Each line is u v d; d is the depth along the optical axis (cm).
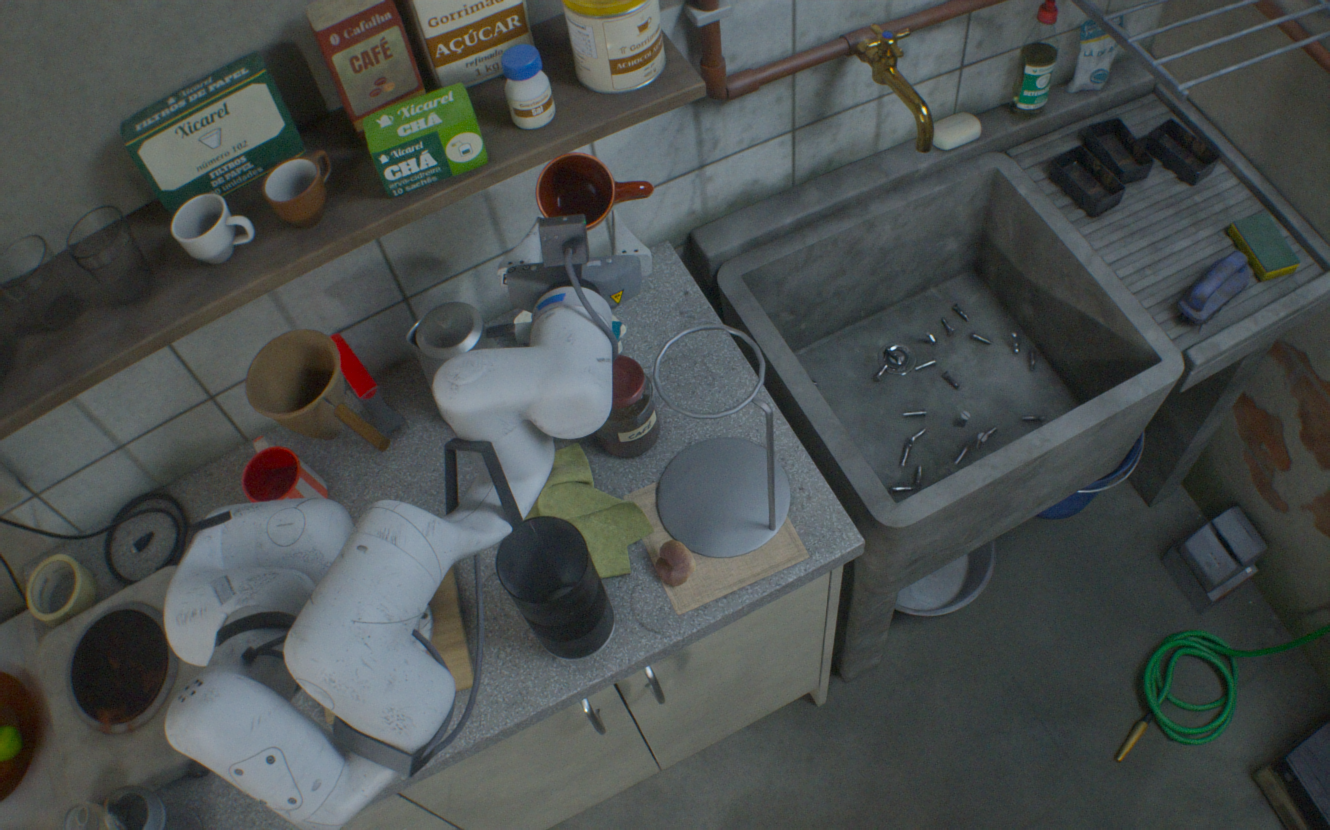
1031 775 208.6
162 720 119.0
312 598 78.7
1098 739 211.6
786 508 136.9
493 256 141.5
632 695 151.4
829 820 205.6
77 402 119.0
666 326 150.6
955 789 207.8
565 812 186.8
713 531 135.5
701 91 108.6
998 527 166.0
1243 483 214.4
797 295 169.8
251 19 93.3
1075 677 217.7
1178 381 155.2
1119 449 165.8
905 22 139.5
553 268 97.8
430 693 80.7
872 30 133.3
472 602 132.3
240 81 92.9
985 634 222.4
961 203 171.8
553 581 130.4
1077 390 176.5
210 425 136.7
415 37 106.4
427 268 136.6
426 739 81.2
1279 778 195.8
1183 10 164.9
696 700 169.2
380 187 102.3
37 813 123.2
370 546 80.5
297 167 98.1
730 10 121.8
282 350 114.4
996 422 176.3
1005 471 143.0
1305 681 215.4
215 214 97.8
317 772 79.9
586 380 89.4
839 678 218.7
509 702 126.5
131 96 92.0
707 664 156.9
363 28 93.1
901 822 205.1
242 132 97.7
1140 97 178.0
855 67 146.5
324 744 81.5
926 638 222.3
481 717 125.6
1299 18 142.4
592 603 118.9
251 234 96.6
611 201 109.0
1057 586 226.9
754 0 126.8
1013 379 180.0
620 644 129.7
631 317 151.4
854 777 209.4
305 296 128.4
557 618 115.6
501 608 131.9
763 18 130.2
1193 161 169.5
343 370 130.2
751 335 154.0
